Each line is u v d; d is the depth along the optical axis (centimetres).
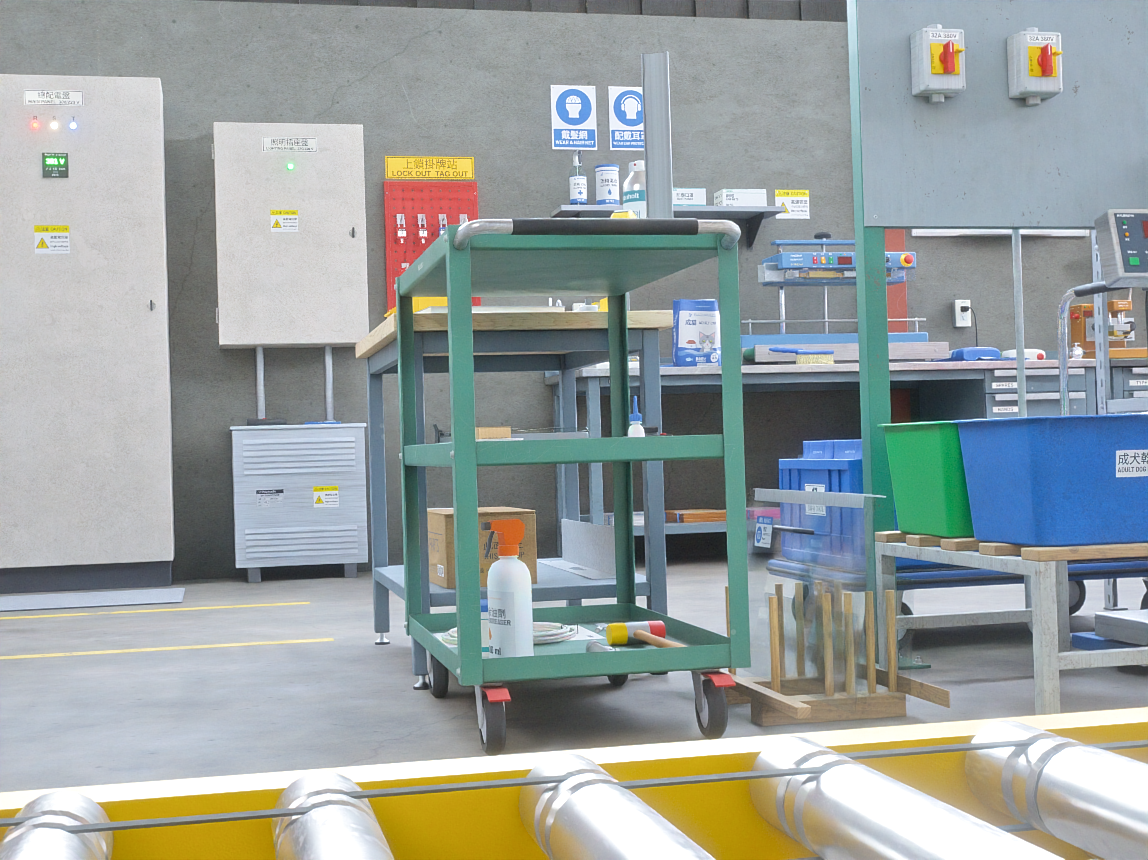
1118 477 263.5
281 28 655.5
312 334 633.7
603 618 327.2
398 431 662.8
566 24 682.9
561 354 414.6
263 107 653.2
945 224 340.1
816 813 88.7
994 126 343.2
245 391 649.1
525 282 297.8
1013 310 727.6
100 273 606.2
